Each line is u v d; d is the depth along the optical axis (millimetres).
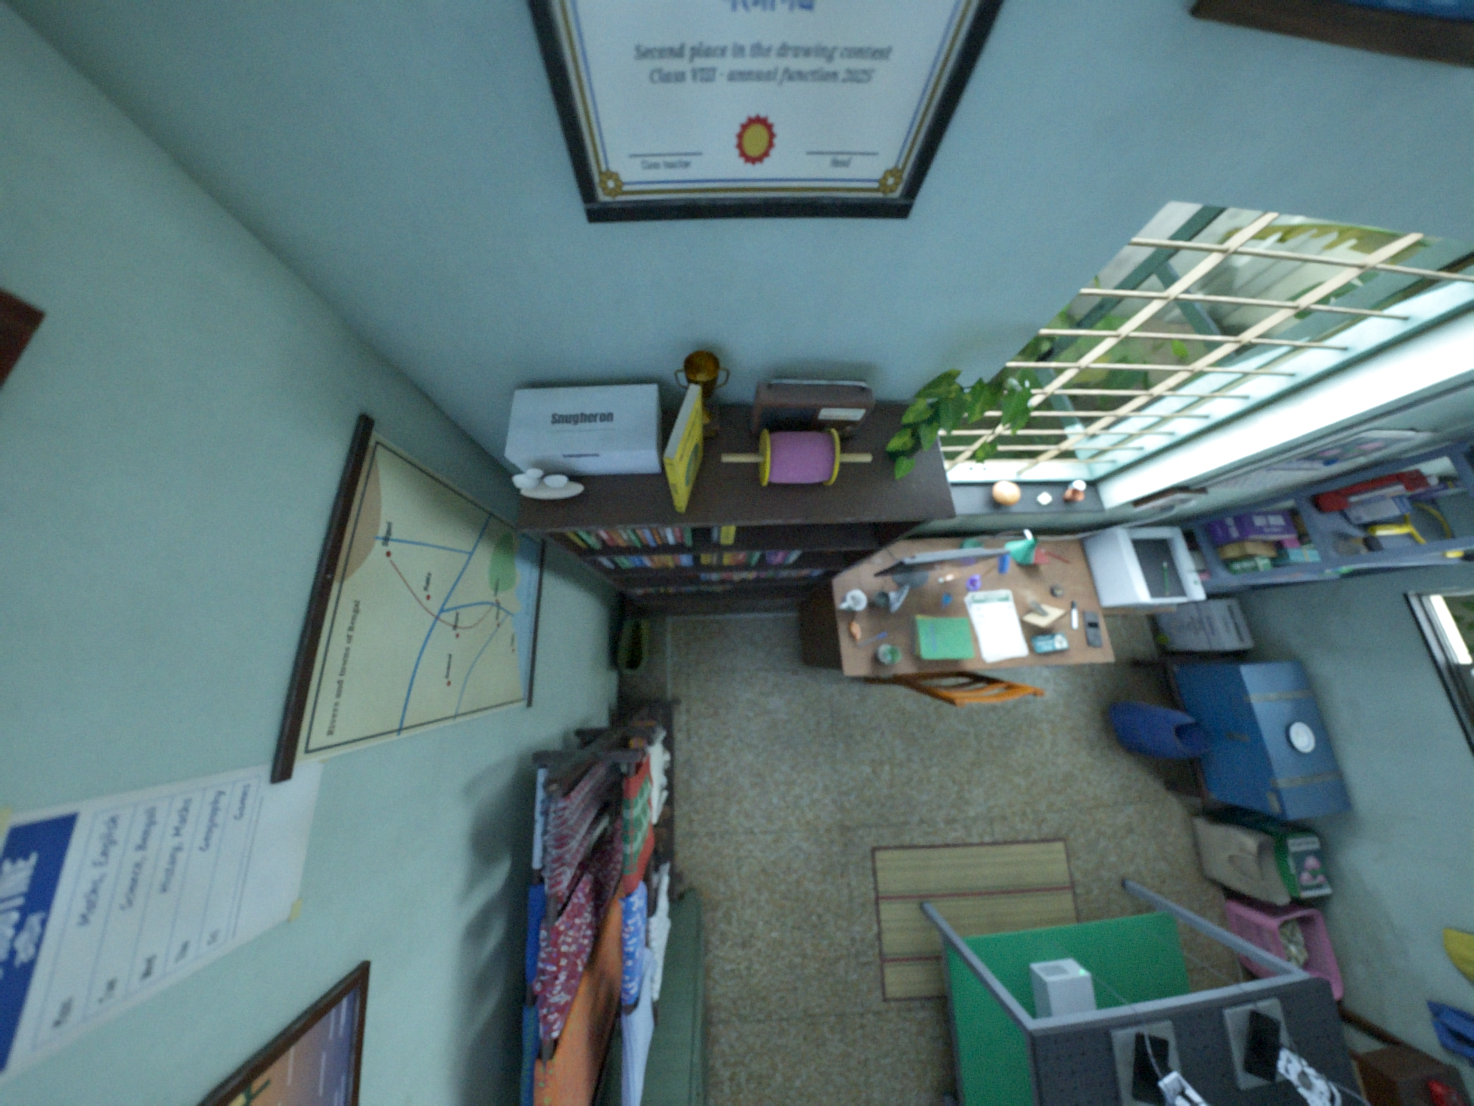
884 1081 1742
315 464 528
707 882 1998
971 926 1931
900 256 516
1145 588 1604
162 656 355
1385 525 1284
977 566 1723
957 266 530
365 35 289
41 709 271
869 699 2267
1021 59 321
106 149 299
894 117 361
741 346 673
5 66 235
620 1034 1179
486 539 962
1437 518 1323
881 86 337
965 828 2069
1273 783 1633
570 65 317
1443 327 721
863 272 540
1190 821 2062
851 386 712
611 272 528
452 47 304
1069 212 454
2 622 253
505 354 666
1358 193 401
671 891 1809
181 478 375
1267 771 1657
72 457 294
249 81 304
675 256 509
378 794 611
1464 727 1320
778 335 651
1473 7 250
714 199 430
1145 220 458
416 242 468
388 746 639
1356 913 1600
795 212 444
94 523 308
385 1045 571
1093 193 431
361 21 281
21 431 263
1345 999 1604
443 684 782
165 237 351
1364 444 1021
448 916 753
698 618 2402
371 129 353
